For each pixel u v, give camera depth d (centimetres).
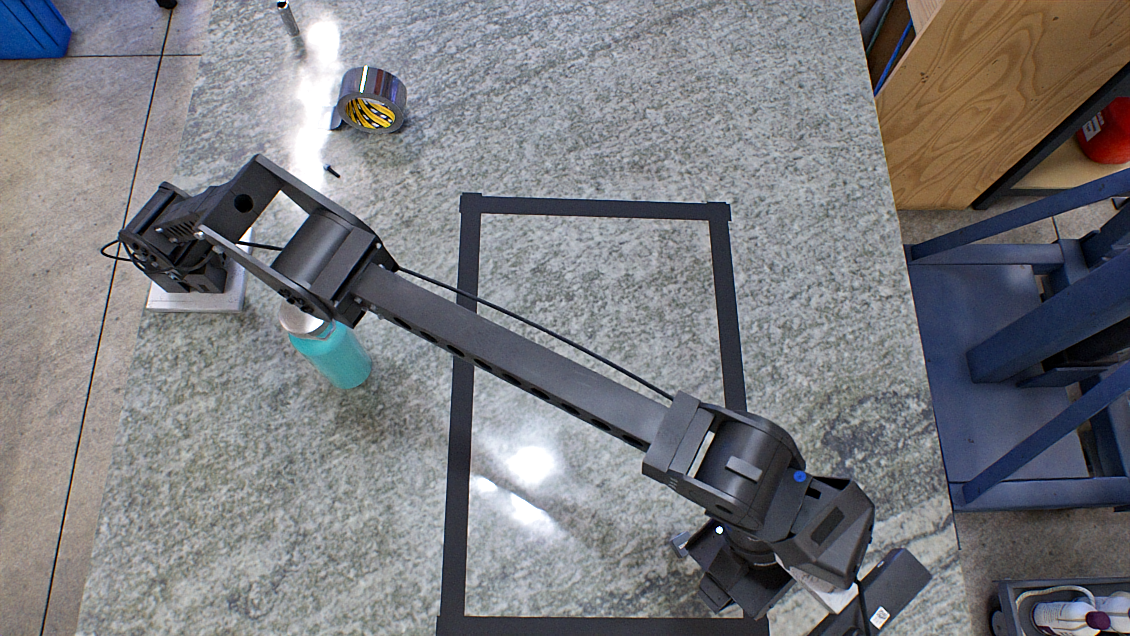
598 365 101.7
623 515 94.5
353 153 112.8
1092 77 146.6
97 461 167.1
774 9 126.4
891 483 97.1
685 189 112.5
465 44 121.2
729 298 106.1
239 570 90.3
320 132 114.0
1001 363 148.8
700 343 103.4
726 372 102.0
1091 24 132.2
